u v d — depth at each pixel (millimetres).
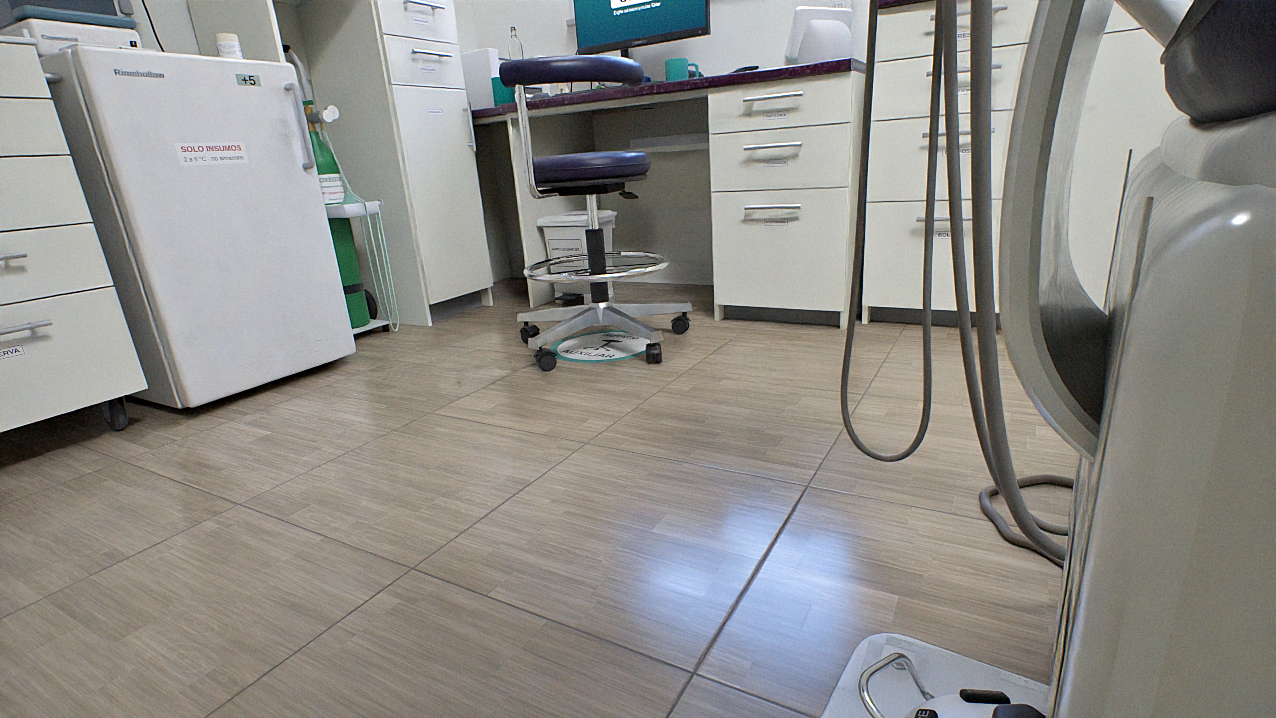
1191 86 214
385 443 1356
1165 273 135
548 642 762
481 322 2347
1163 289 135
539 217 2495
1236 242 122
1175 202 171
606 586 854
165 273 1478
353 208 2041
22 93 1267
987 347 634
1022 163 214
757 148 1838
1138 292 147
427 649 765
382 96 2108
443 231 2334
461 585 877
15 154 1267
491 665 733
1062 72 203
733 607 798
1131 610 149
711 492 1069
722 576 857
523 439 1327
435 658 750
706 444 1245
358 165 2266
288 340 1750
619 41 2318
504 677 715
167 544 1031
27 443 1500
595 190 1728
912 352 1687
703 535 951
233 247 1602
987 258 606
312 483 1202
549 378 1688
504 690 697
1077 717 171
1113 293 290
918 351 1691
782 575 850
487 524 1022
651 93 1965
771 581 840
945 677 630
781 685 678
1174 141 253
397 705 687
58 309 1349
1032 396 236
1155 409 137
